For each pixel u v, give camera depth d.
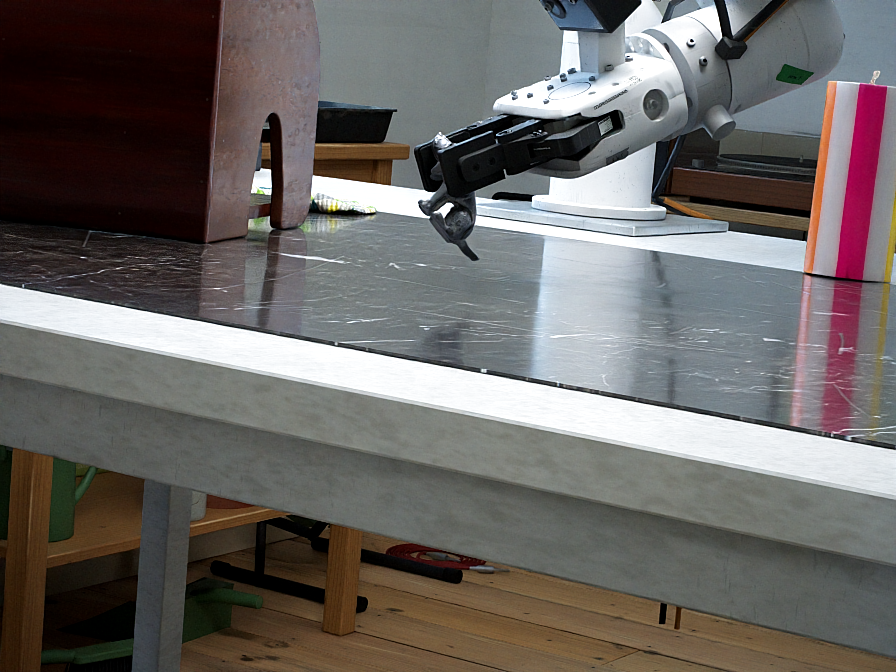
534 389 1.094
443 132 4.609
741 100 1.529
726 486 0.944
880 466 0.965
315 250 1.634
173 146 1.607
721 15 1.498
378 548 4.317
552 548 1.006
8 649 3.047
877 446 1.015
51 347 1.156
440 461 1.025
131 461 1.144
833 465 0.958
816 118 4.320
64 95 1.626
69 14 1.618
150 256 1.505
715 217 3.975
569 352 1.217
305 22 1.759
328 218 1.903
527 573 4.218
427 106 4.546
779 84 1.540
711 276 1.690
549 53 4.628
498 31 4.690
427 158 1.473
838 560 0.928
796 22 1.532
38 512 3.021
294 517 3.973
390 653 3.605
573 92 1.470
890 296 1.655
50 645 3.489
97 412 1.155
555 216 2.043
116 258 1.477
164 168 1.611
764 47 1.521
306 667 3.487
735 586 0.956
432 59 4.537
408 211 2.071
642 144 1.475
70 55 1.622
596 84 1.473
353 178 3.540
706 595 0.964
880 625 0.920
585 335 1.292
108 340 1.136
